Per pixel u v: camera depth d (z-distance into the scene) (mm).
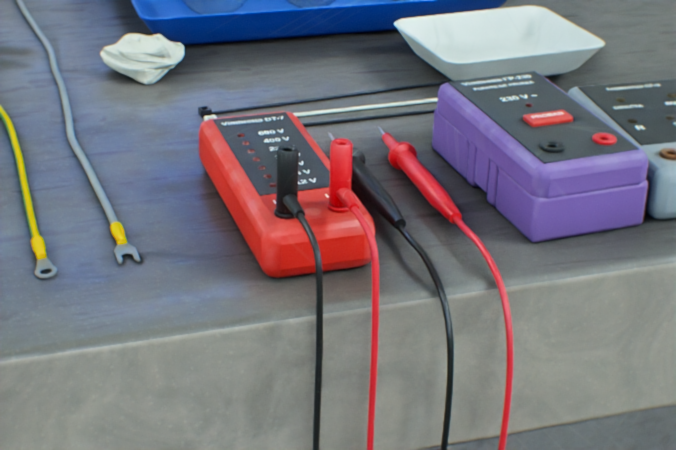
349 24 1020
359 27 1026
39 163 826
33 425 666
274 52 998
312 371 704
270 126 808
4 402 656
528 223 754
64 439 675
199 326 674
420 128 887
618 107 843
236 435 707
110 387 670
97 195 787
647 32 1058
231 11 1064
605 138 769
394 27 1037
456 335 723
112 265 722
